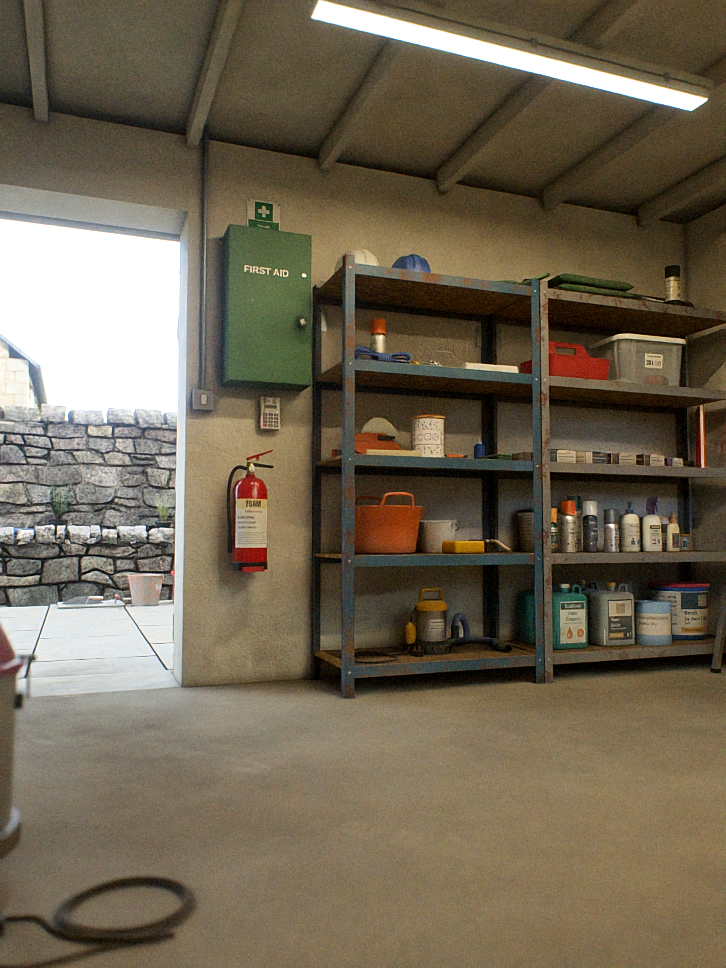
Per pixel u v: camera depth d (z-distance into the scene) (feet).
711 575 13.305
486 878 4.672
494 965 3.731
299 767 6.889
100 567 23.664
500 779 6.556
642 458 11.915
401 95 10.214
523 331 12.734
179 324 11.562
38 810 5.815
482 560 10.572
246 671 10.821
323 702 9.544
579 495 12.944
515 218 12.800
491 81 9.897
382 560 10.055
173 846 5.147
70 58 9.424
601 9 8.479
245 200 11.191
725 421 13.090
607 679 11.065
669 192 12.963
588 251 13.285
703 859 4.947
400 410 11.874
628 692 10.159
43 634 15.988
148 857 4.972
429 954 3.828
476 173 12.423
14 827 4.576
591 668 11.969
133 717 8.758
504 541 12.390
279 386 10.941
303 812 5.777
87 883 4.602
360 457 10.026
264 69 9.644
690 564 13.513
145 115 10.707
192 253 10.877
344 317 10.088
